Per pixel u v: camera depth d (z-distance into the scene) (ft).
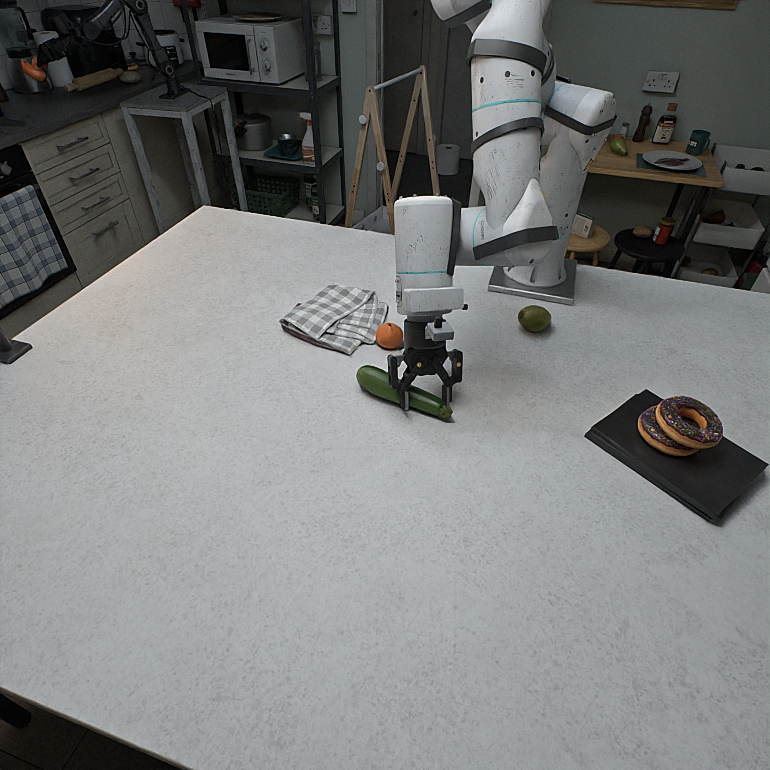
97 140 8.117
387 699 1.976
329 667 2.057
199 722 1.910
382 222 11.087
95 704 1.949
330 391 3.267
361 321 3.708
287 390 3.268
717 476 2.691
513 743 1.875
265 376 3.365
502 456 2.888
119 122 8.472
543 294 4.062
